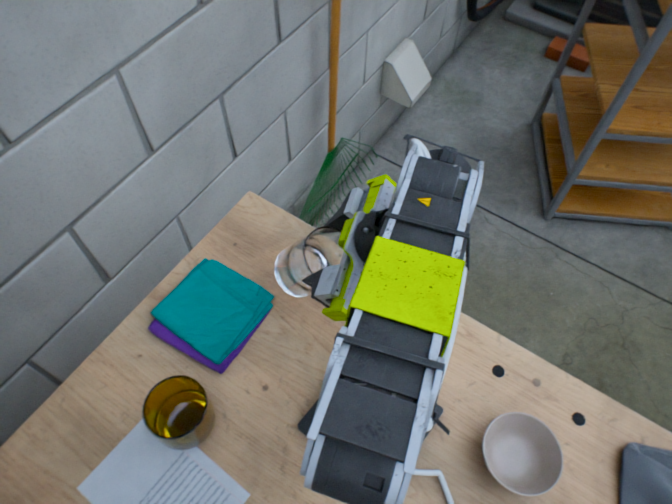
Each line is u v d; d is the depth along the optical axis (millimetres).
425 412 305
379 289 368
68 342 1082
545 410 732
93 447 693
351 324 345
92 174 913
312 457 333
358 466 329
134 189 1024
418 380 323
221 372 745
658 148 1817
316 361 762
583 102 1930
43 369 1064
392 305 359
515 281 1820
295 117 1439
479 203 1994
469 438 710
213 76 1059
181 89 998
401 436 294
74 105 814
